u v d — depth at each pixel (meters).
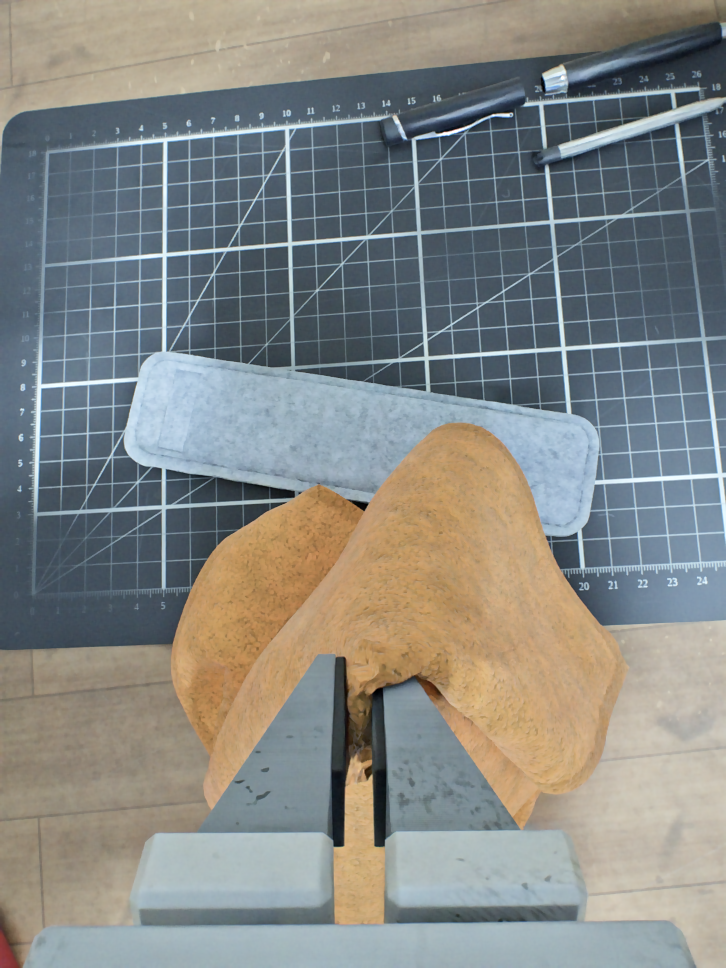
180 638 0.292
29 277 0.330
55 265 0.330
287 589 0.288
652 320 0.302
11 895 0.292
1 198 0.338
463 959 0.091
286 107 0.332
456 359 0.307
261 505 0.305
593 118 0.318
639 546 0.288
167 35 0.347
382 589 0.184
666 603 0.284
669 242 0.306
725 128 0.312
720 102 0.309
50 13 0.355
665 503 0.290
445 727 0.142
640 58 0.311
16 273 0.331
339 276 0.317
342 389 0.300
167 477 0.310
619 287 0.305
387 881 0.107
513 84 0.312
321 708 0.147
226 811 0.122
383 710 0.151
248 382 0.305
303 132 0.329
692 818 0.274
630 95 0.318
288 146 0.329
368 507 0.244
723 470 0.290
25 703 0.303
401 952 0.092
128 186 0.333
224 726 0.246
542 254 0.311
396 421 0.295
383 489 0.245
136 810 0.293
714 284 0.302
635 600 0.285
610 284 0.306
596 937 0.094
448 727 0.142
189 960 0.091
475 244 0.314
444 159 0.321
